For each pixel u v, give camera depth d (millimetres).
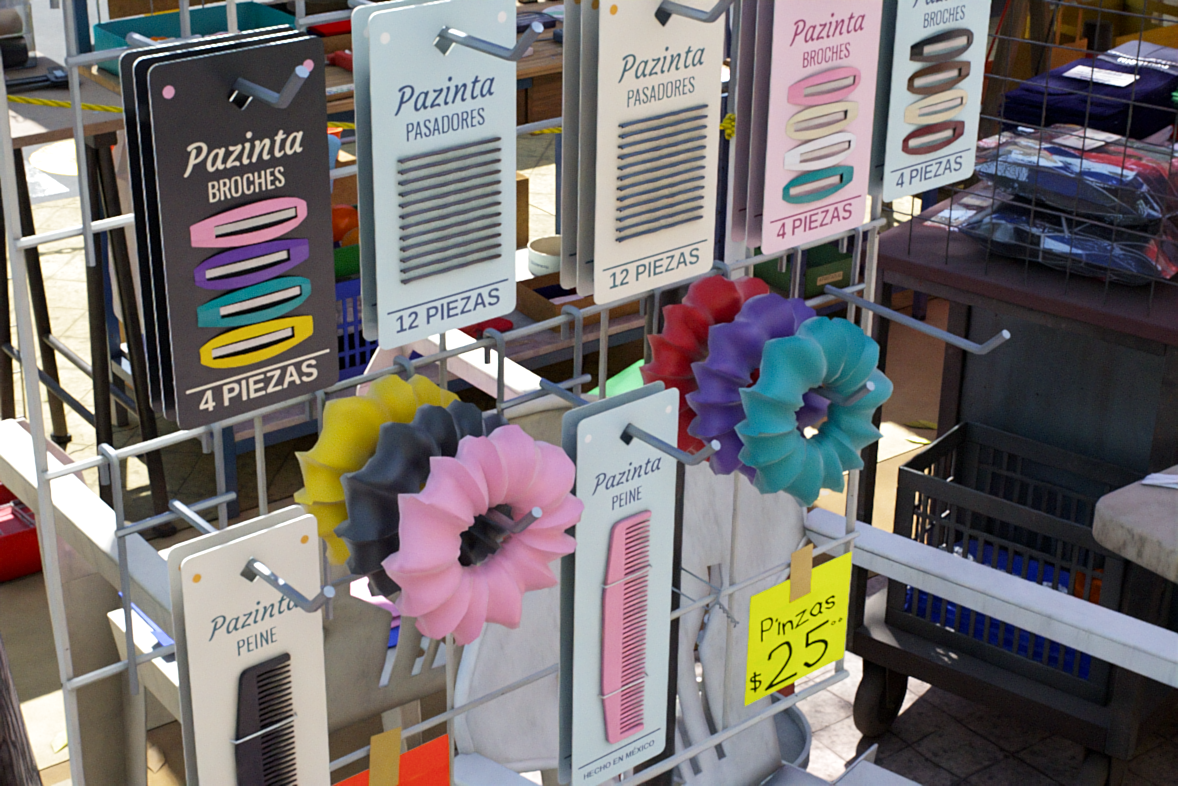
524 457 794
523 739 1682
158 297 683
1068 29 4764
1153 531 1947
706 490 1894
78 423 3675
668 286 966
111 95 3028
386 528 800
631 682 937
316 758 818
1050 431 2667
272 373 715
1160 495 2020
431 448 802
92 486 3437
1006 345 2666
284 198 690
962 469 2742
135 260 3259
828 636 1156
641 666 941
